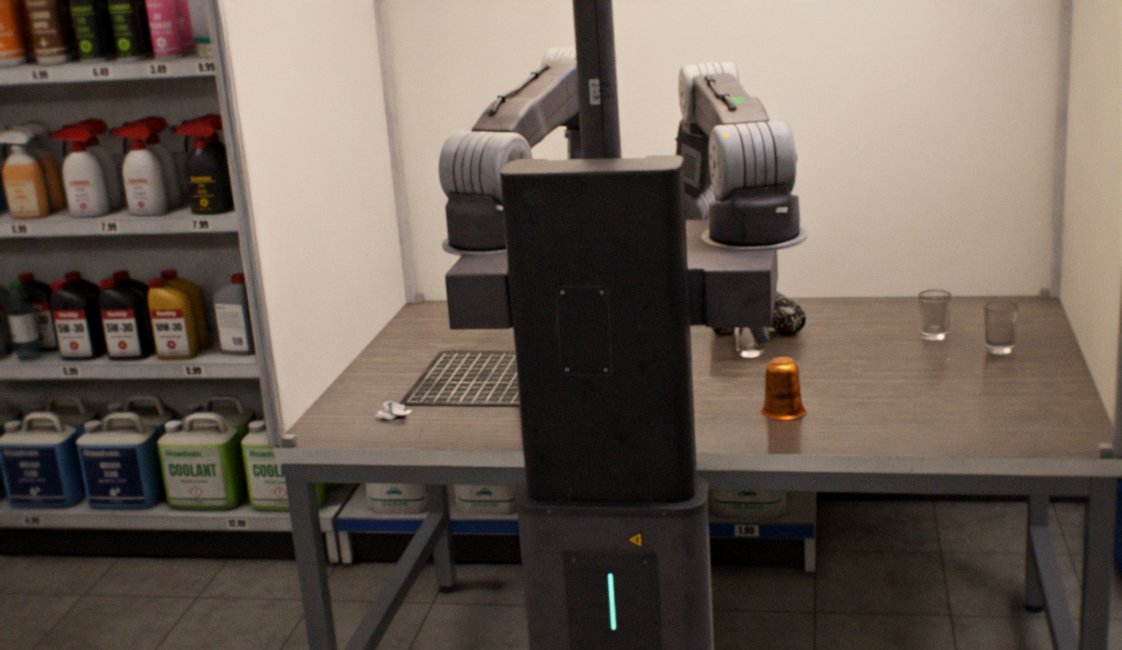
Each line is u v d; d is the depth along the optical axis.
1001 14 2.947
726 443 2.488
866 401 2.623
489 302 1.953
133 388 4.099
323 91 2.867
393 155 3.270
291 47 2.707
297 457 2.609
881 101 3.048
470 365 2.941
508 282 1.948
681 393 1.867
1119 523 3.430
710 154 2.009
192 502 3.794
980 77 2.994
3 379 4.160
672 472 1.899
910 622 3.304
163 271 3.812
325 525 3.711
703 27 3.067
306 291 2.775
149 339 3.852
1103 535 2.382
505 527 3.627
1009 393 2.613
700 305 1.914
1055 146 2.998
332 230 2.913
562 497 1.939
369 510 3.734
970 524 3.734
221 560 3.833
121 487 3.815
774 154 1.948
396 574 3.225
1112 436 2.329
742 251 1.957
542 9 3.119
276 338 2.632
